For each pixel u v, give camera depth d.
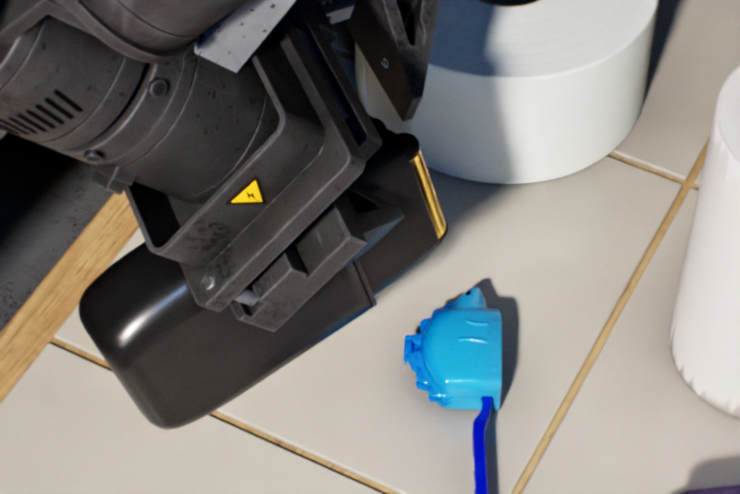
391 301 0.765
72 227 1.361
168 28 0.492
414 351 0.729
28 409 0.731
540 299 0.765
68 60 0.506
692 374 0.730
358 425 0.726
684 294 0.716
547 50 0.767
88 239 0.789
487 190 0.803
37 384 0.738
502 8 0.783
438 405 0.732
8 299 1.318
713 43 0.861
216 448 0.719
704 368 0.720
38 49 0.498
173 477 0.711
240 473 0.712
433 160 0.805
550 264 0.777
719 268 0.676
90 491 0.707
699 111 0.833
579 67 0.761
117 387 0.738
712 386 0.723
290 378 0.740
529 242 0.785
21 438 0.722
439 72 0.763
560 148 0.792
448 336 0.724
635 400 0.733
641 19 0.780
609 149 0.813
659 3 0.878
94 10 0.486
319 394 0.735
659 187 0.804
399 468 0.713
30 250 1.347
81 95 0.514
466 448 0.719
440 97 0.773
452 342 0.722
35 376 0.741
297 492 0.706
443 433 0.723
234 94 0.549
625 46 0.770
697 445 0.720
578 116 0.782
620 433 0.723
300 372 0.742
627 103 0.801
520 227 0.790
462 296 0.745
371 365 0.744
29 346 0.753
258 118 0.557
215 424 0.726
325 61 0.583
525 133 0.781
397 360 0.746
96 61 0.512
